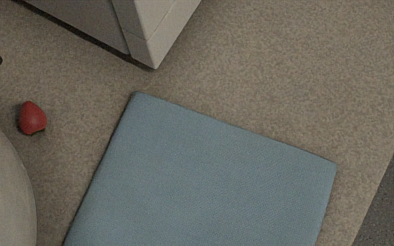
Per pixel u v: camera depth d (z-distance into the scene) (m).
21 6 0.534
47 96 0.493
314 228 0.417
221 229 0.425
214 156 0.448
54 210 0.451
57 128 0.479
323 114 0.464
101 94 0.489
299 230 0.416
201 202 0.435
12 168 0.381
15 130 0.482
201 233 0.426
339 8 0.504
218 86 0.483
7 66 0.508
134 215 0.434
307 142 0.456
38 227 0.446
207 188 0.439
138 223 0.432
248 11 0.510
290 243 0.412
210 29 0.506
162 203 0.437
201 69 0.491
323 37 0.493
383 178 1.364
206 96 0.480
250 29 0.503
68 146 0.472
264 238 0.417
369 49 0.485
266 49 0.493
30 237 0.396
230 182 0.439
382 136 0.452
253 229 0.422
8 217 0.354
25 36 0.520
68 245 0.428
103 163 0.453
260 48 0.494
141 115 0.464
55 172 0.463
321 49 0.489
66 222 0.446
